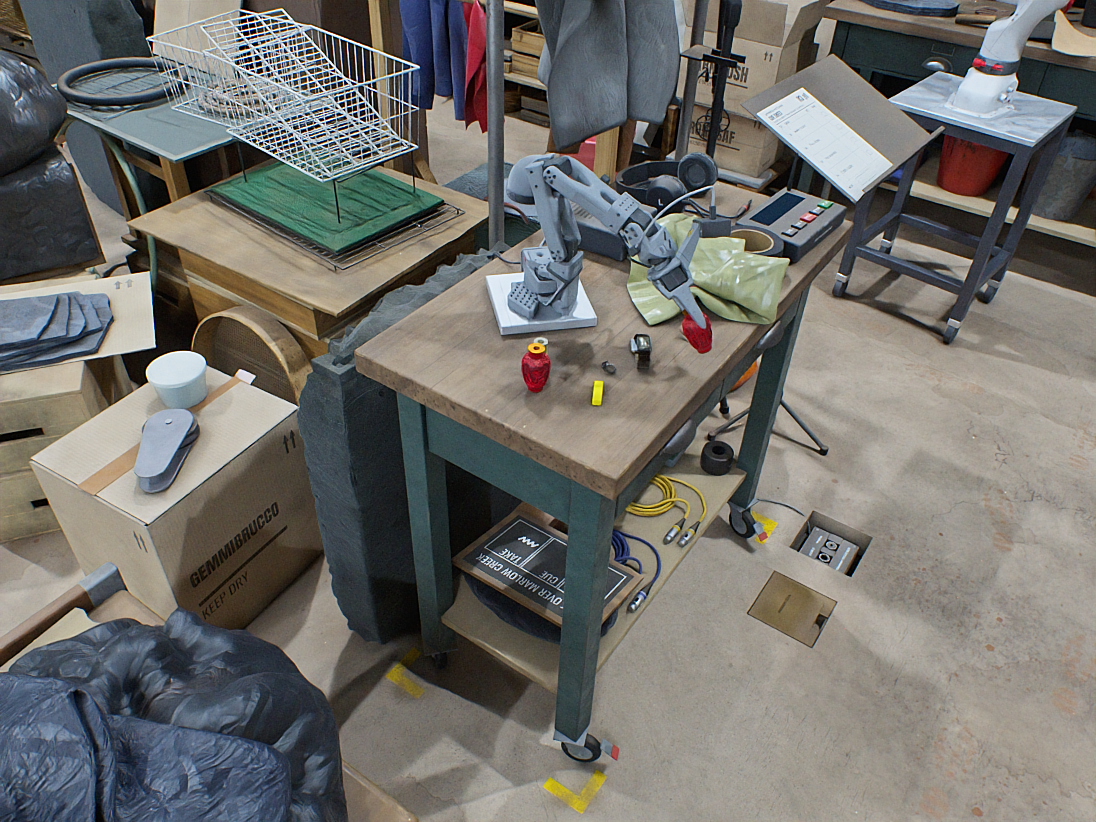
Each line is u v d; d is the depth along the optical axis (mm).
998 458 2408
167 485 1594
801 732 1748
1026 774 1693
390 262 2117
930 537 2170
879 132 1944
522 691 1801
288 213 2219
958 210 3595
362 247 2129
